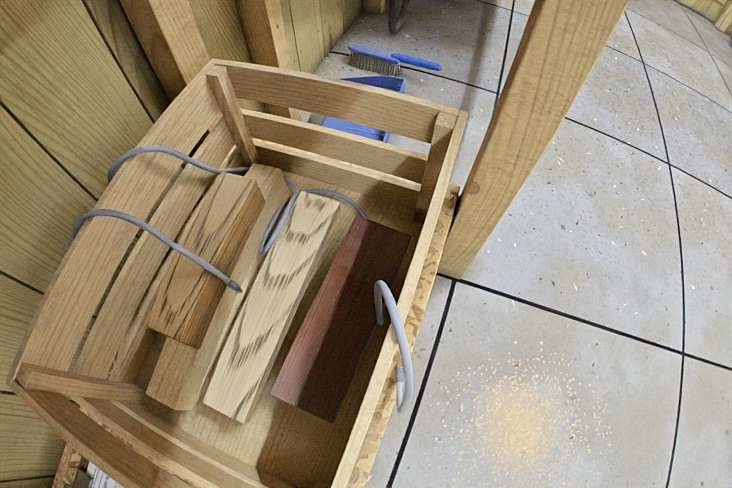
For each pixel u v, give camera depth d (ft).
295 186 1.556
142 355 1.253
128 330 1.363
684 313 2.169
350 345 1.141
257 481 0.992
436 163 1.186
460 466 1.783
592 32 0.686
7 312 0.963
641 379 1.971
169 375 1.130
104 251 0.940
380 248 1.291
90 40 0.993
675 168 2.801
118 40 1.122
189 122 1.152
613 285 2.265
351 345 1.141
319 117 2.827
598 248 2.390
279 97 1.223
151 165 1.042
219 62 1.147
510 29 3.609
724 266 2.350
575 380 1.986
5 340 0.962
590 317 2.164
